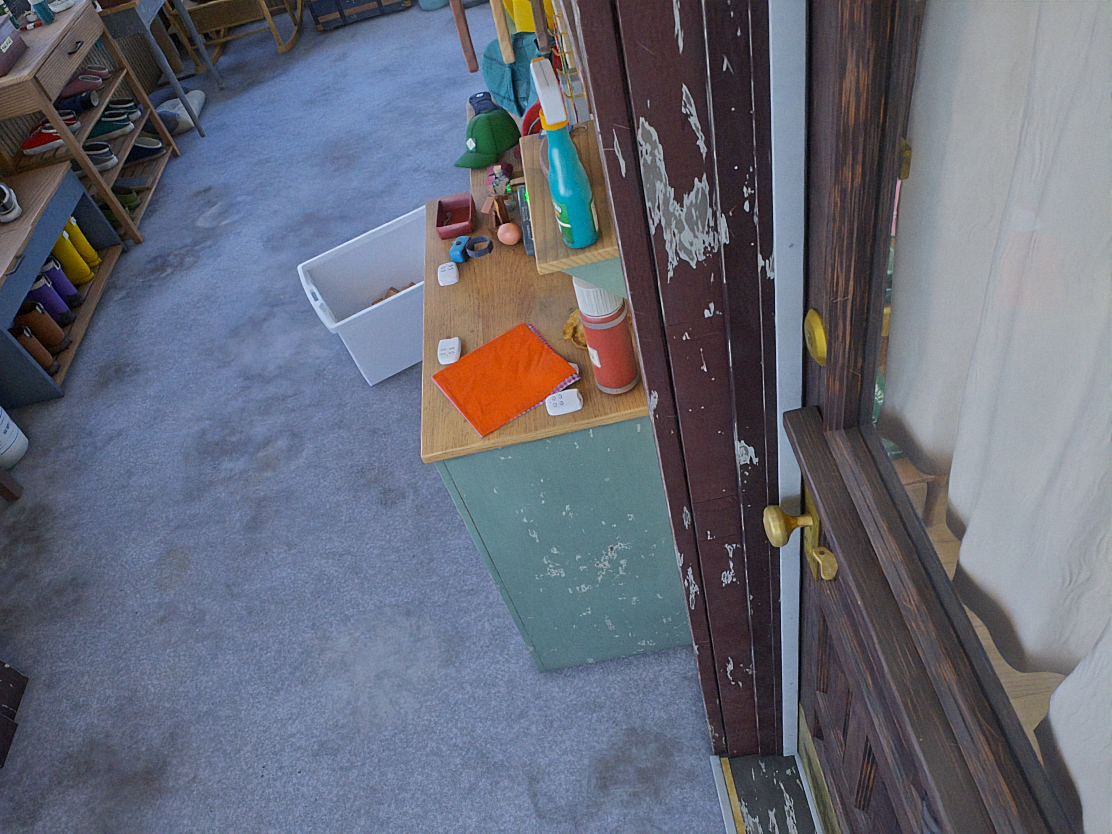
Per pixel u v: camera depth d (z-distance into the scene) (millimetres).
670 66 676
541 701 1975
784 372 920
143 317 3486
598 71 685
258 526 2549
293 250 3581
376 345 2769
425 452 1398
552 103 962
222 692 2182
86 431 3051
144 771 2077
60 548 2672
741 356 904
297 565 2413
